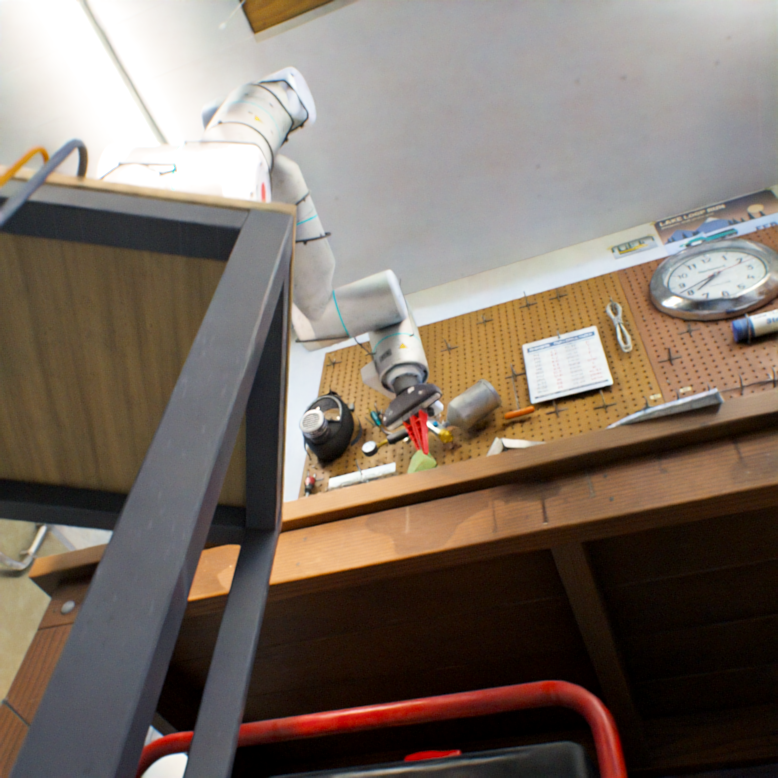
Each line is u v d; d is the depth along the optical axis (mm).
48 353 661
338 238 2742
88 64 2336
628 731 1205
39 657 1041
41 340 652
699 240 2373
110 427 717
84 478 766
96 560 1123
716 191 2555
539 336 2336
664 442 906
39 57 2375
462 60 2319
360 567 954
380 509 1012
